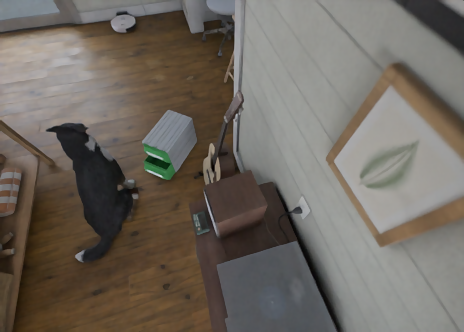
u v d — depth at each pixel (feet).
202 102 8.817
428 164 1.334
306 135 2.689
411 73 1.357
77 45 10.654
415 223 1.501
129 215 6.327
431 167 1.323
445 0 1.084
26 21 11.020
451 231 1.379
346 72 1.853
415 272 1.705
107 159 5.595
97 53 10.364
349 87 1.858
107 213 5.731
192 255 6.004
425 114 1.269
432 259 1.546
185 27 11.346
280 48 2.821
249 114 4.821
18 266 5.493
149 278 5.764
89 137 5.238
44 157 7.169
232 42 10.702
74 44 10.692
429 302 1.658
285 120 3.147
